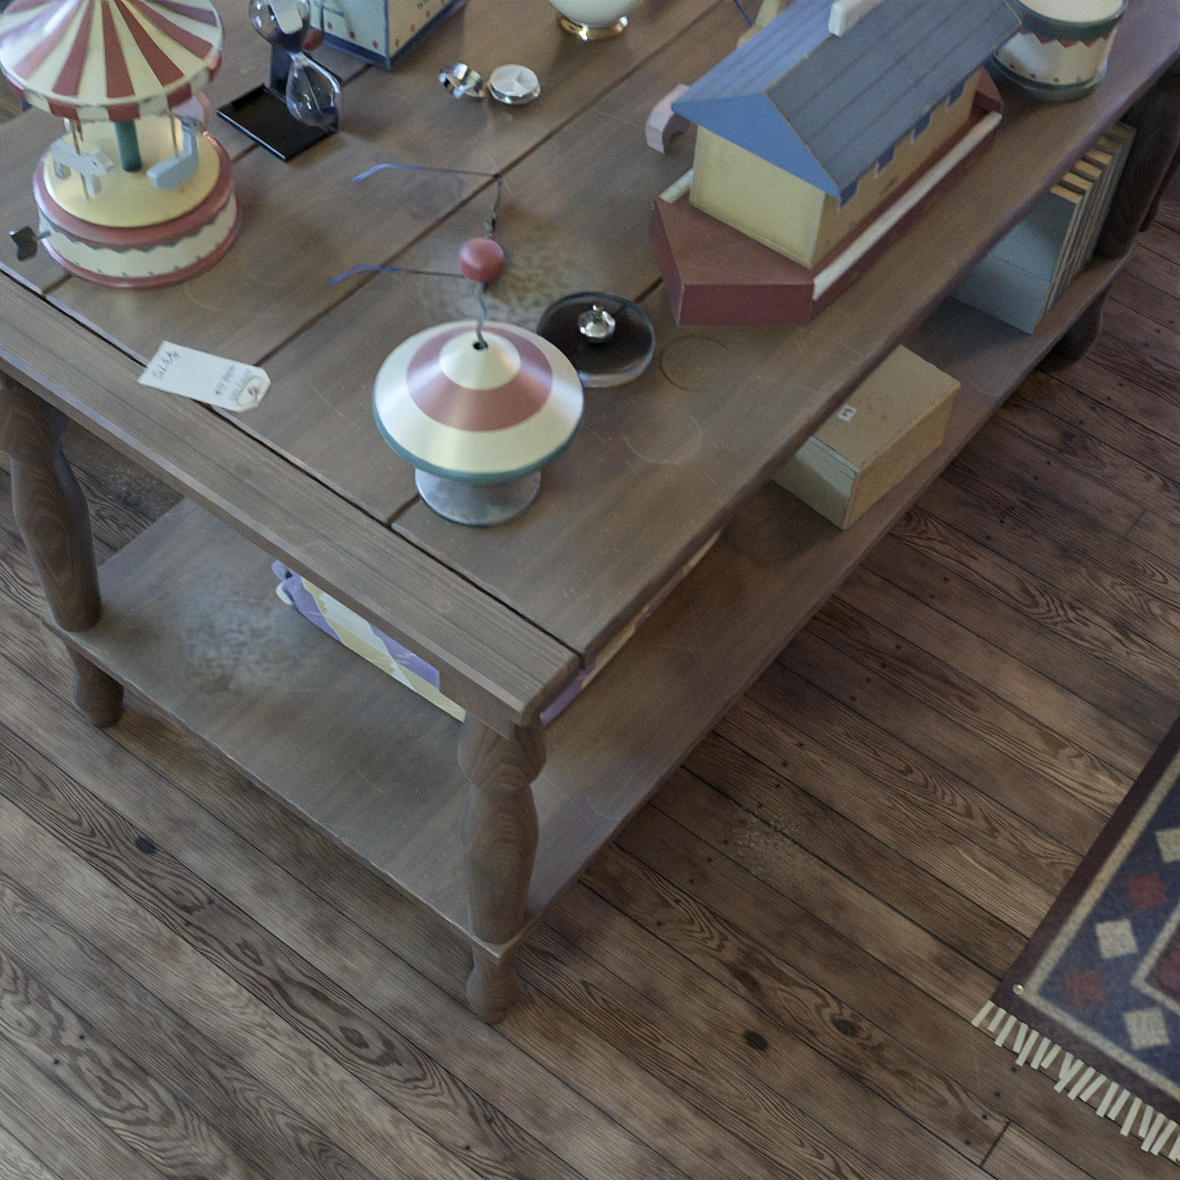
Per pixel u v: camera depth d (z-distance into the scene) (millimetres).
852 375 1600
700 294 1594
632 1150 1963
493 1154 1952
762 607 2152
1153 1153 1993
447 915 1893
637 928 2119
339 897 2122
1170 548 2503
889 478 2237
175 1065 1991
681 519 1492
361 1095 1983
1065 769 2281
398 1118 1970
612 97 1806
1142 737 2316
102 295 1607
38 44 1474
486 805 1673
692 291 1590
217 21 1526
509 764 1600
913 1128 1995
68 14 1469
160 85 1470
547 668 1397
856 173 1537
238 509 1473
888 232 1677
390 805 1966
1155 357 2721
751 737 2284
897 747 2287
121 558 2143
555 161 1745
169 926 2088
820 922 2137
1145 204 2467
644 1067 2019
